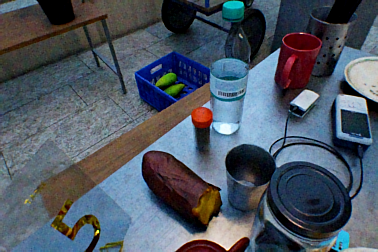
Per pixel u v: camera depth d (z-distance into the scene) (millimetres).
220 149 459
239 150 359
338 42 534
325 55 556
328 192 230
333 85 567
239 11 328
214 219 367
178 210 349
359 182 393
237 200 353
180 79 1498
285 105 531
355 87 522
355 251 267
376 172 404
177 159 410
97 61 1660
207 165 436
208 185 354
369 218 353
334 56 559
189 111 864
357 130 430
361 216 356
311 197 228
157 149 469
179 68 1475
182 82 1477
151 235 357
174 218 372
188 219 340
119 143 781
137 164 447
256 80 600
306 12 1216
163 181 358
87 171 713
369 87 541
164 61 1408
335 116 474
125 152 753
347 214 214
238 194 337
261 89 574
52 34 1036
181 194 343
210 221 365
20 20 1146
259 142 464
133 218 377
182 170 369
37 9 1235
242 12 332
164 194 359
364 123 440
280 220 226
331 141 454
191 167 435
